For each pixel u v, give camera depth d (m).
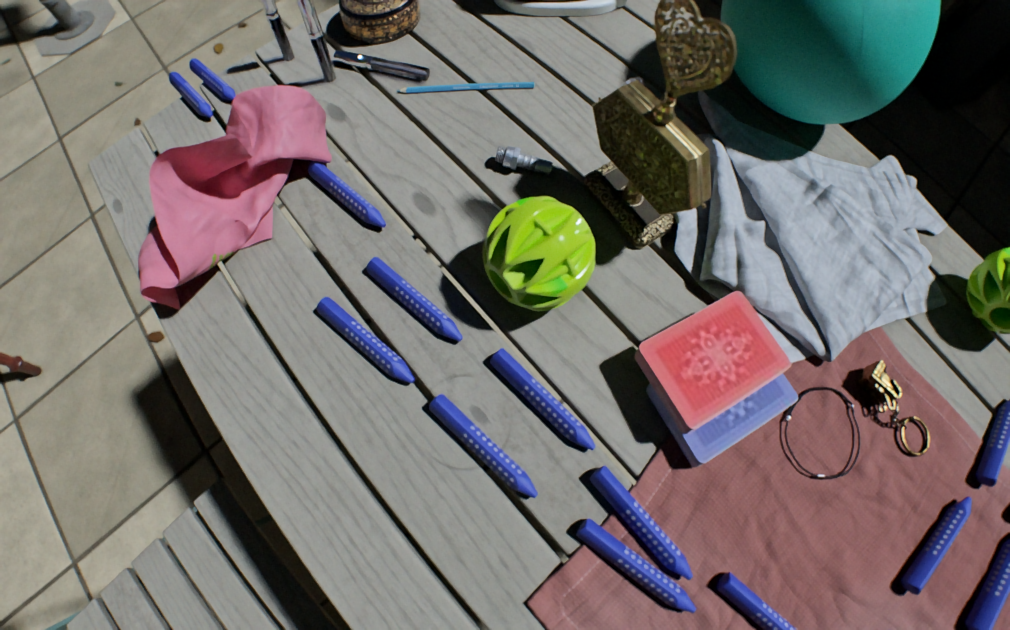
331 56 0.456
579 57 0.458
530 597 0.298
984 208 1.307
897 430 0.336
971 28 1.249
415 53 0.456
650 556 0.304
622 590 0.299
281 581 0.521
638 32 0.476
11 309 1.118
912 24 0.295
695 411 0.305
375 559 0.304
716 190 0.371
